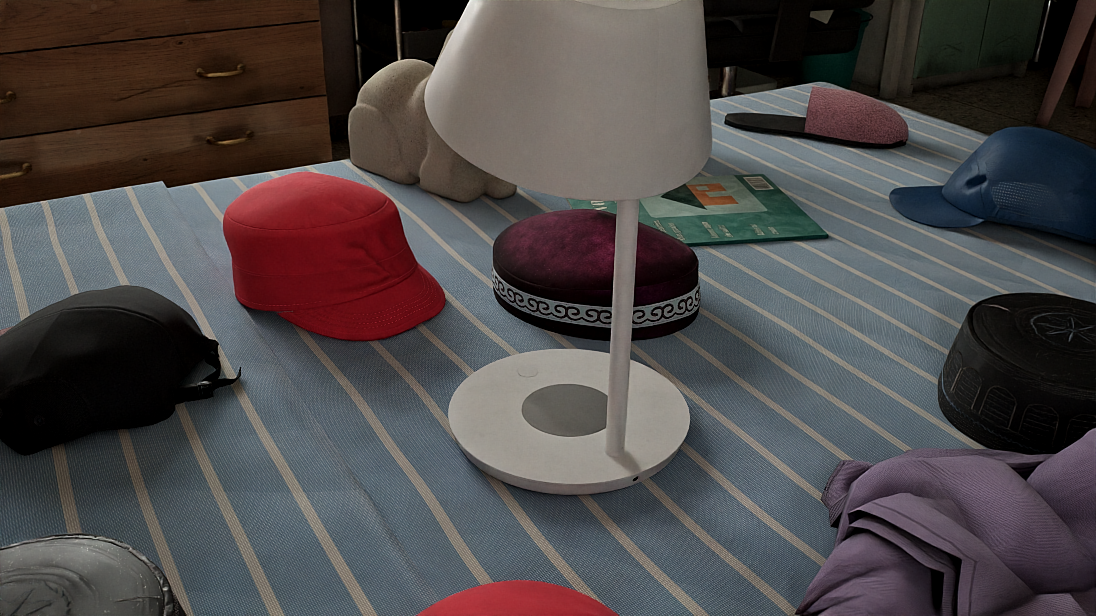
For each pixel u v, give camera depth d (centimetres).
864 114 142.2
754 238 112.6
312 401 82.8
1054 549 59.3
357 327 92.1
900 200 121.5
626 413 72.3
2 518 68.8
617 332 68.9
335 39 293.6
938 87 366.7
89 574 53.2
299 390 84.3
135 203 121.3
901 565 55.7
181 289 100.6
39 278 102.8
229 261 107.2
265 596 62.4
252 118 242.5
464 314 96.8
